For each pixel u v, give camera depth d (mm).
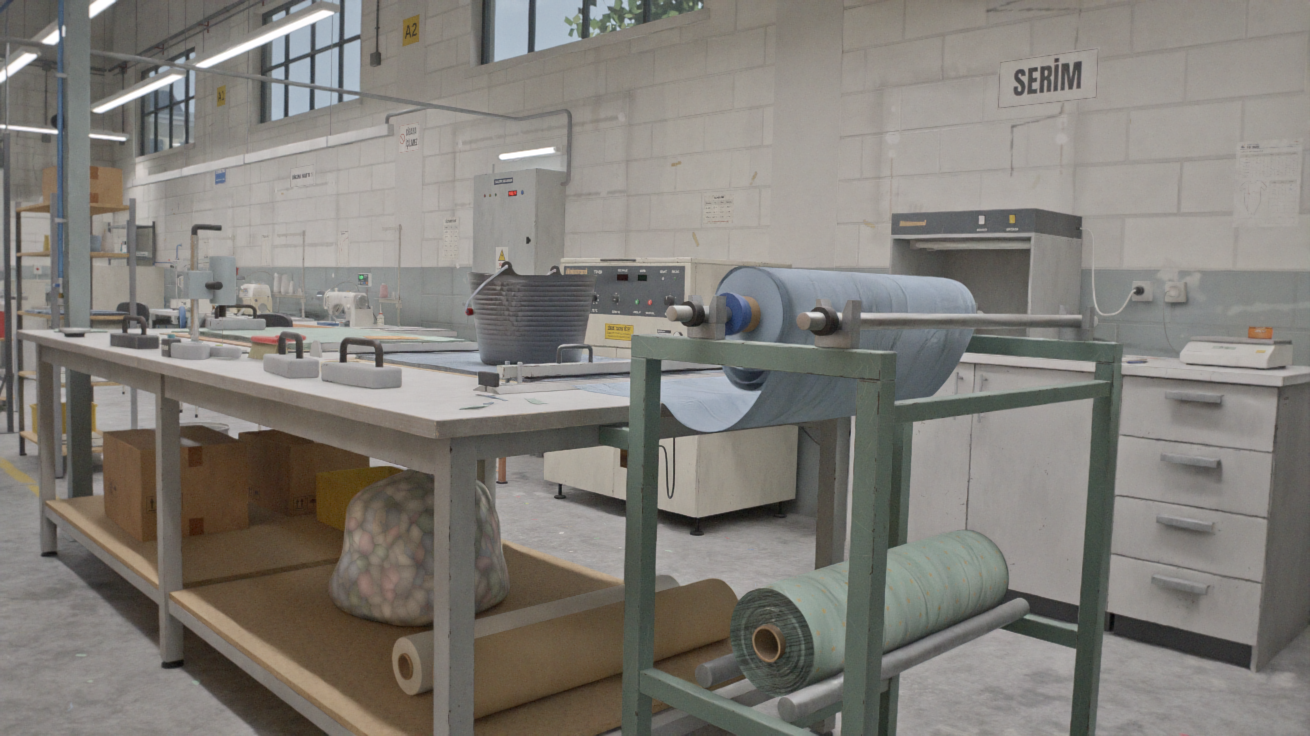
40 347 3655
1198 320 3538
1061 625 2045
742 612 1704
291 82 5337
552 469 5046
